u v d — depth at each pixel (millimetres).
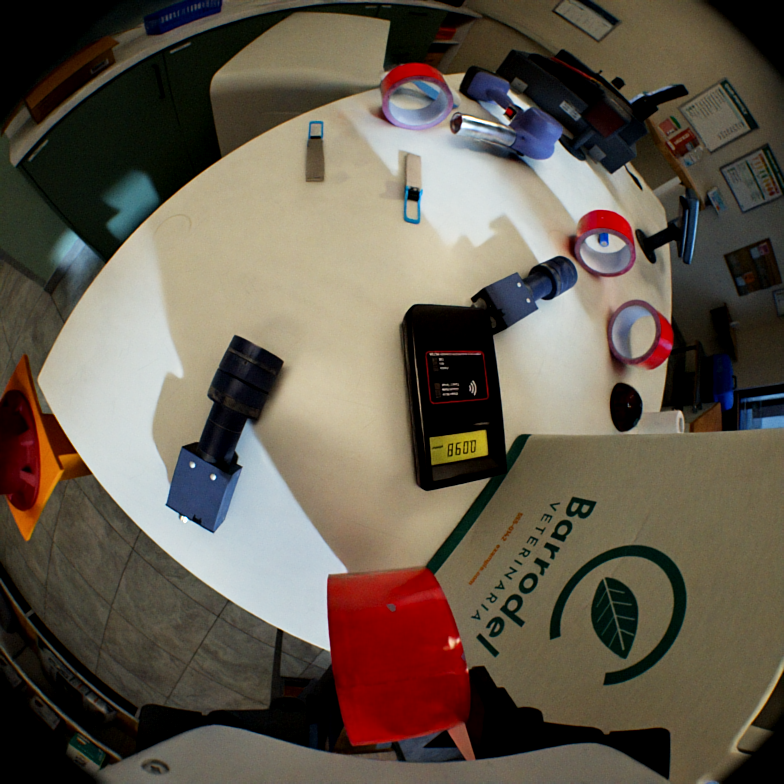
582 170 431
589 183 429
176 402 184
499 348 285
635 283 422
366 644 76
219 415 167
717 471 85
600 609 95
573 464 189
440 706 63
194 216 195
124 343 168
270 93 317
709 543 68
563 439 217
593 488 158
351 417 231
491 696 58
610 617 87
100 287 156
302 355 223
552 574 136
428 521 243
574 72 299
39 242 376
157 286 182
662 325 269
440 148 299
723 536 63
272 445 209
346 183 250
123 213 623
